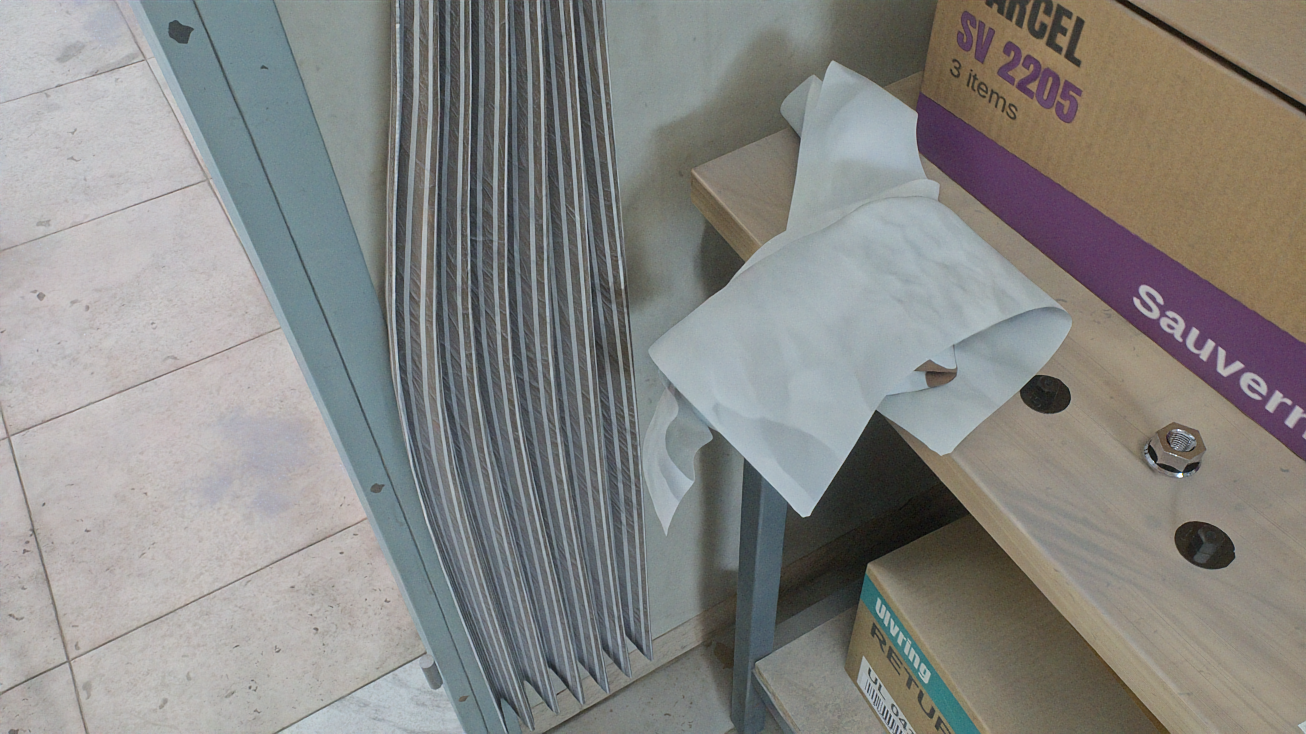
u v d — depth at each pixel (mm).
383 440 820
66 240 1917
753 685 1198
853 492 1334
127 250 1897
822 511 1326
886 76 838
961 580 974
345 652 1430
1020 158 612
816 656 1169
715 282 905
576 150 621
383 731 1365
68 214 1956
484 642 1047
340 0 577
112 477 1612
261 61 572
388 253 641
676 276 874
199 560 1522
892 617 981
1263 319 523
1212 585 503
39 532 1561
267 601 1480
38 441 1657
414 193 606
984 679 919
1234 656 483
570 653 1045
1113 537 519
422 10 532
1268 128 478
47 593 1502
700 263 878
